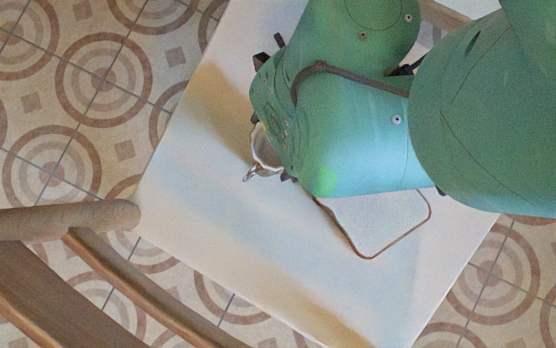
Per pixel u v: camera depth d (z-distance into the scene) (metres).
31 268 0.405
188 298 1.189
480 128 0.224
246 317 1.185
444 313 1.188
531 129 0.196
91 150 1.221
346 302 0.737
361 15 0.410
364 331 0.734
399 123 0.393
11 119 1.228
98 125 1.227
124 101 1.233
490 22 0.237
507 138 0.210
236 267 0.741
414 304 0.738
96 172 1.216
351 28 0.407
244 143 0.759
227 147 0.758
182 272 1.195
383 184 0.408
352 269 0.742
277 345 1.180
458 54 0.246
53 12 1.254
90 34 1.249
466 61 0.237
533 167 0.204
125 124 1.228
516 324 1.187
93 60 1.243
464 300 1.192
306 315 0.735
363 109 0.392
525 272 1.198
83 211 0.557
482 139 0.226
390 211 0.737
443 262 0.744
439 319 1.187
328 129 0.389
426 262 0.743
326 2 0.411
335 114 0.389
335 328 0.734
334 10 0.409
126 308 1.186
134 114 1.230
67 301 0.399
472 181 0.249
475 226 0.749
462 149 0.241
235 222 0.748
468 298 1.192
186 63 1.243
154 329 1.182
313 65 0.399
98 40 1.247
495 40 0.222
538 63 0.179
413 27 0.418
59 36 1.248
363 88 0.399
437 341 1.182
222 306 1.188
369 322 0.735
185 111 0.763
